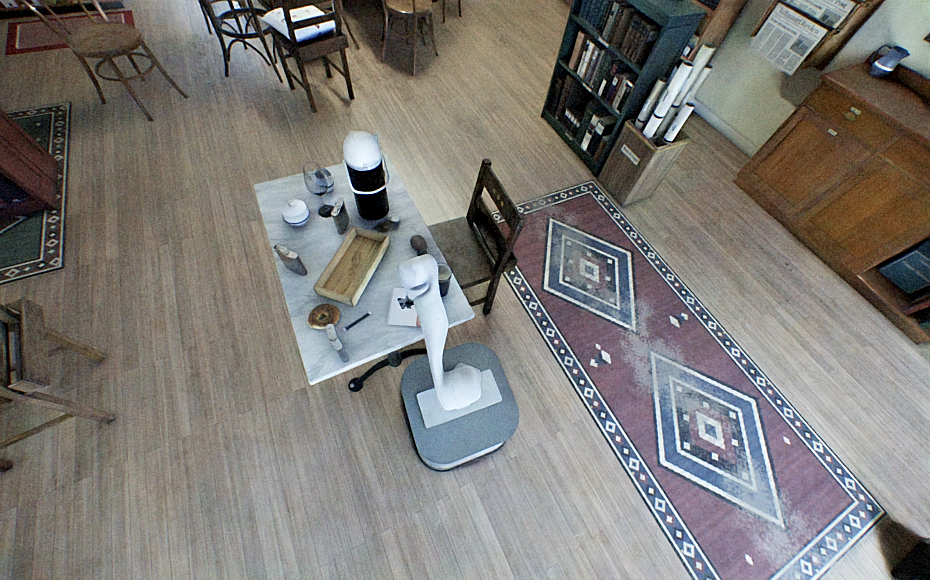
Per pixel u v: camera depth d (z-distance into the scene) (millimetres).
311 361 1185
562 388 1960
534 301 2220
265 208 1490
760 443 1905
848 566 1659
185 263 2130
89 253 2103
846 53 2473
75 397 1711
